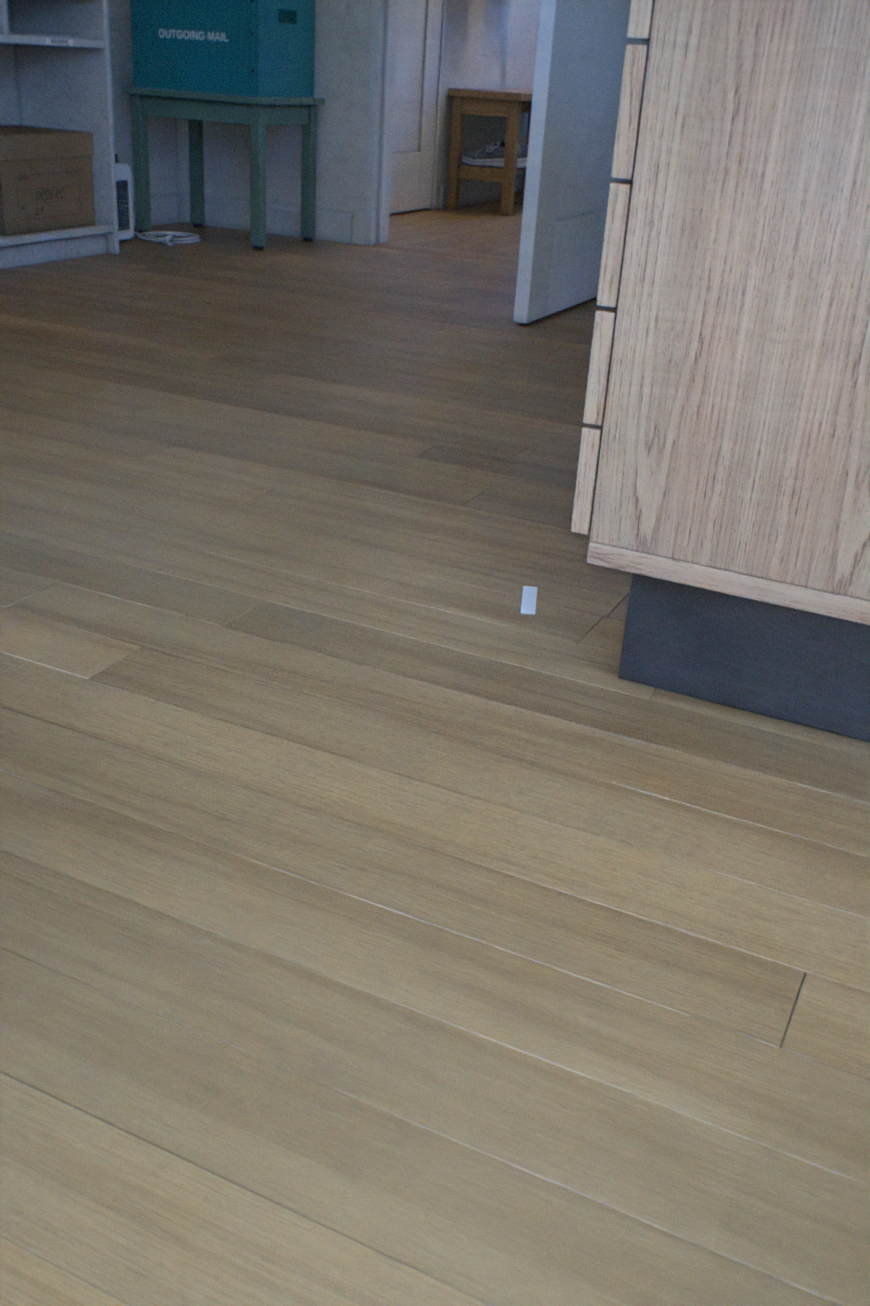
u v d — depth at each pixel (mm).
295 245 3884
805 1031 791
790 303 1016
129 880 894
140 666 1202
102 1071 727
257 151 3613
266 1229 636
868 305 990
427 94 4780
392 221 4600
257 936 845
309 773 1041
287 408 2102
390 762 1064
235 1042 754
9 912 854
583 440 1141
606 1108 723
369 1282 612
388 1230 639
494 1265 624
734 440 1077
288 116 3708
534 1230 644
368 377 2339
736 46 964
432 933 859
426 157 4895
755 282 1022
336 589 1402
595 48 2875
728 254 1023
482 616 1357
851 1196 676
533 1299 608
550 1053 761
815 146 965
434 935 857
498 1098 725
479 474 1826
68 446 1836
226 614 1324
